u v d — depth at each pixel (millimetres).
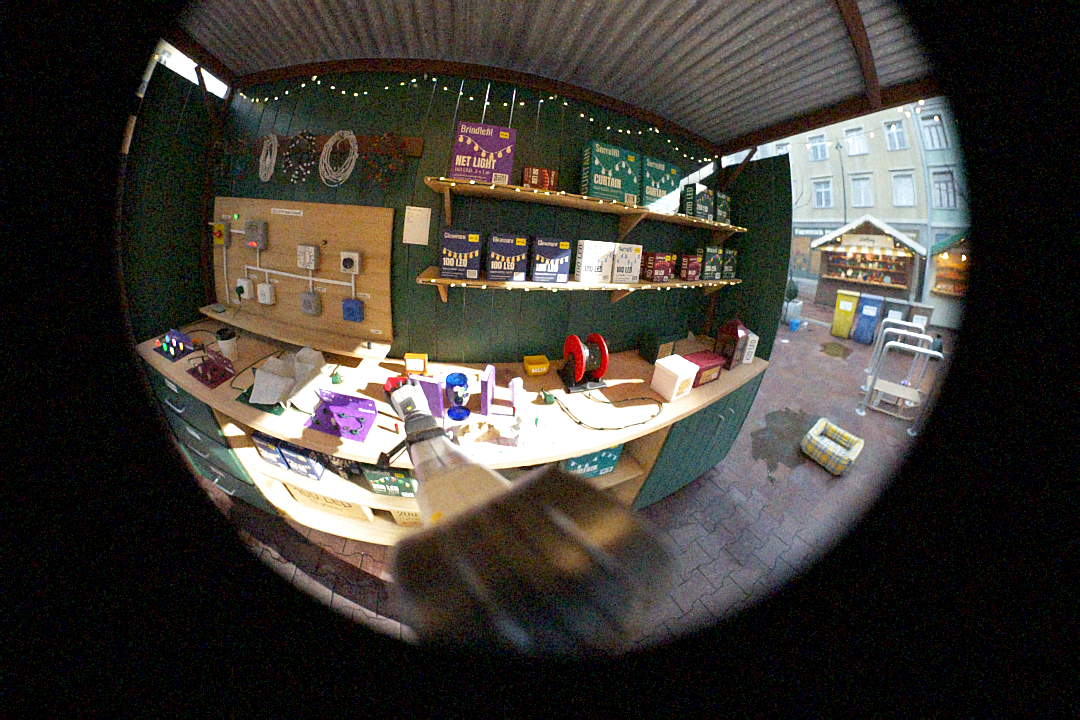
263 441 296
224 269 513
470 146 744
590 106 1053
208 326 402
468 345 936
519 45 807
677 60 745
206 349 278
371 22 558
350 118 750
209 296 481
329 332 720
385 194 822
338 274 736
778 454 772
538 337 1023
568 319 1061
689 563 316
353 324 756
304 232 683
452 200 858
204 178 443
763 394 1516
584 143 1050
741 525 408
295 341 569
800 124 754
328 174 670
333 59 692
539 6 589
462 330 928
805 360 1873
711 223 1020
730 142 1251
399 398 391
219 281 503
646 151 1154
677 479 717
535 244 797
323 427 362
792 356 2077
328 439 337
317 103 687
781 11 325
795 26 339
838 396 984
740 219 1217
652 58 772
